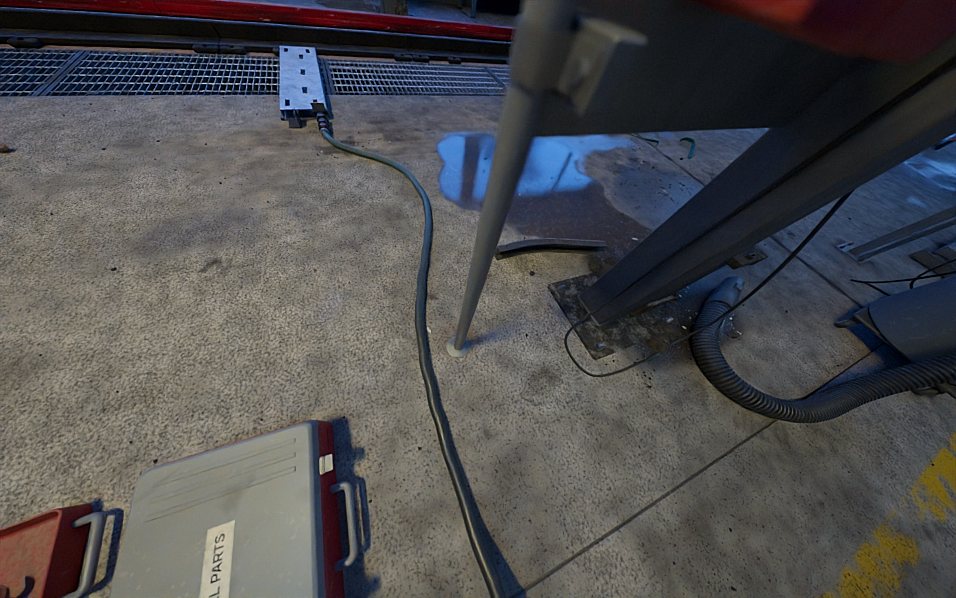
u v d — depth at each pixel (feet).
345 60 5.243
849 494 1.914
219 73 4.236
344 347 2.006
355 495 1.529
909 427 2.306
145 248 2.236
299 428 1.399
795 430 2.140
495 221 0.722
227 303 2.068
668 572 1.528
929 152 7.766
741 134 6.077
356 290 2.299
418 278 2.370
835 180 0.947
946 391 2.329
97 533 1.239
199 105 3.583
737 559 1.607
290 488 1.258
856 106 0.863
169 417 1.607
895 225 4.574
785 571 1.604
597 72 0.370
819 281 3.326
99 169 2.669
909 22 0.320
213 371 1.785
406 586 1.352
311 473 1.305
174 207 2.529
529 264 2.768
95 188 2.523
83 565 1.175
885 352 2.787
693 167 4.682
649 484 1.774
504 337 2.246
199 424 1.609
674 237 1.547
